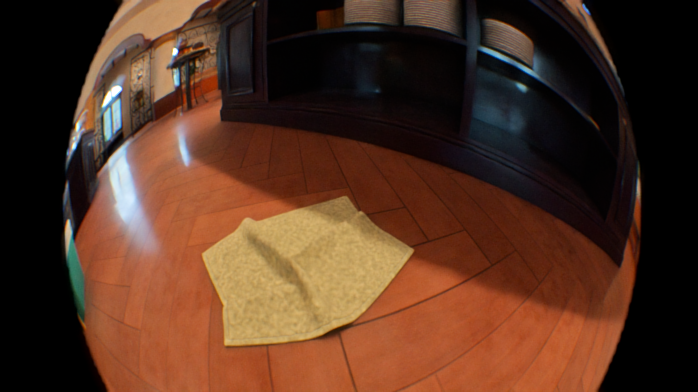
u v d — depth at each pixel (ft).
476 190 2.218
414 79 3.660
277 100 3.695
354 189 2.144
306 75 4.367
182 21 8.764
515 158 2.066
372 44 3.690
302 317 1.135
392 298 1.262
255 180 2.273
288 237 1.615
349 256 1.497
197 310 1.052
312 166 2.496
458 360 0.912
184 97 12.919
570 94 1.694
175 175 2.500
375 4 2.158
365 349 1.020
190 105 8.417
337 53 4.121
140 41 5.256
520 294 1.155
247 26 3.049
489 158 2.237
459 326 1.075
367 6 2.192
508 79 2.624
